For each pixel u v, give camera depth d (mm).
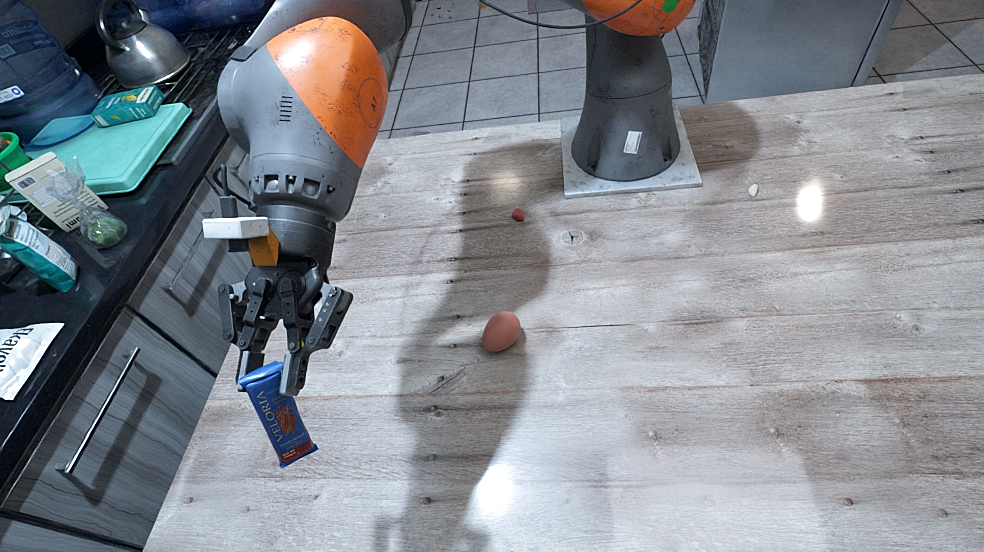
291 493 772
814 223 936
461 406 818
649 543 655
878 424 701
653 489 695
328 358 919
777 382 761
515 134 1255
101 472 1017
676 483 695
